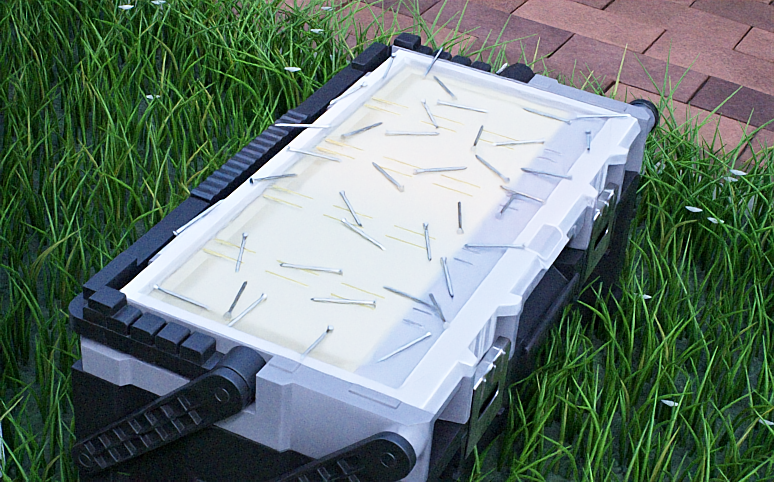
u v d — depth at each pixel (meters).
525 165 1.289
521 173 1.277
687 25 2.143
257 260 1.133
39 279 1.477
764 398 1.271
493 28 2.072
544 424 1.310
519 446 1.324
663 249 1.603
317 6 2.086
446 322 1.064
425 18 2.083
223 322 1.142
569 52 2.028
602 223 1.301
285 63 1.723
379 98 1.370
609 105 1.377
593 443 1.299
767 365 1.314
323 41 1.771
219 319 1.144
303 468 1.011
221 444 1.053
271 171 1.232
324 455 1.021
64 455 1.177
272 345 1.034
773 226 1.491
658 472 1.274
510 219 1.212
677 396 1.329
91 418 1.106
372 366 1.035
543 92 1.395
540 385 1.322
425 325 1.080
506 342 1.110
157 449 1.100
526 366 1.344
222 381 1.002
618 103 1.387
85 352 1.073
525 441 1.272
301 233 1.169
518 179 1.268
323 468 1.007
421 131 1.325
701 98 1.943
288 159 1.253
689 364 1.431
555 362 1.433
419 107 1.363
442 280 1.130
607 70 1.991
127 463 1.124
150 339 1.039
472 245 1.169
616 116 1.361
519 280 1.129
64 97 1.730
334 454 0.993
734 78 2.006
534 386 1.353
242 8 1.896
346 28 1.800
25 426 1.289
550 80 1.415
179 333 1.038
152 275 1.092
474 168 1.277
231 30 1.816
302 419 1.013
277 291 1.101
